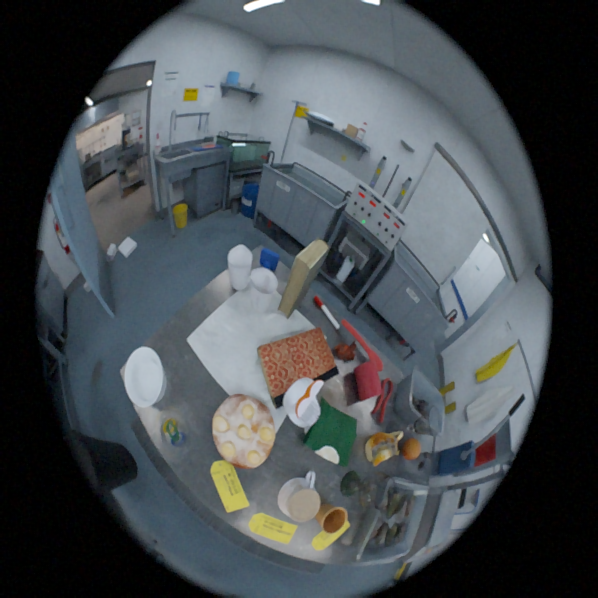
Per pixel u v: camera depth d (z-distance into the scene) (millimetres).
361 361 514
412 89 714
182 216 1672
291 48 1019
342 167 1859
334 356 494
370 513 187
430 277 1713
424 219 1466
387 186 1621
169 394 267
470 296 1691
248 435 271
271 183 1709
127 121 1564
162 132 1009
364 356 530
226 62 921
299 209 1698
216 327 416
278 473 257
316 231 1715
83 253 386
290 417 328
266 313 500
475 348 1243
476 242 1011
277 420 336
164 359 305
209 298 457
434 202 1277
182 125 1194
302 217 1727
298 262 388
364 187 1235
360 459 313
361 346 551
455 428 407
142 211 1682
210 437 258
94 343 567
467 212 980
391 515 179
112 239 1176
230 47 743
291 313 513
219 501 170
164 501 315
